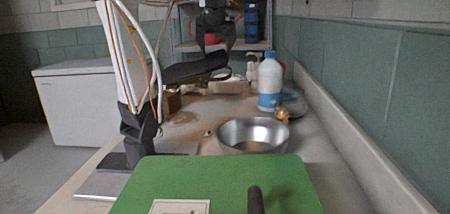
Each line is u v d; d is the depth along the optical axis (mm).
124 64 423
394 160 365
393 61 362
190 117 789
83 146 2452
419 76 301
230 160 321
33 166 2103
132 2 399
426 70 287
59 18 2539
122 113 480
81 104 2197
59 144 2393
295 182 272
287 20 1419
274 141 598
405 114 333
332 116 608
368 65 448
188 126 727
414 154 311
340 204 403
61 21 2550
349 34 533
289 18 1346
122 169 493
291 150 580
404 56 332
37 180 1905
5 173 2006
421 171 296
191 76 728
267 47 2101
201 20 700
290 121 733
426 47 286
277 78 763
